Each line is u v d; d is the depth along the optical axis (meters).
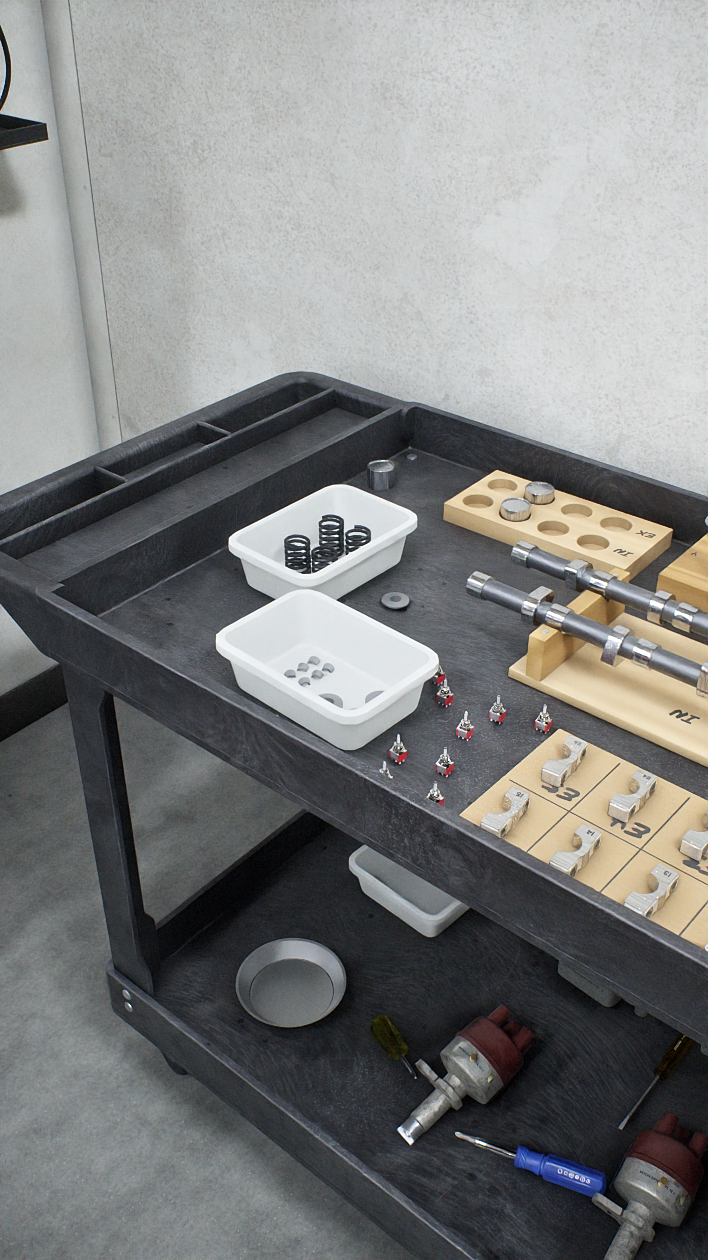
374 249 1.647
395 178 1.573
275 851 1.815
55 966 1.905
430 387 1.689
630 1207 1.338
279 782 1.110
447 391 1.672
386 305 1.677
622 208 1.383
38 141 1.783
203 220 1.842
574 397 1.539
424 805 0.983
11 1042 1.787
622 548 1.410
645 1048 1.564
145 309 2.026
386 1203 1.346
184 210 1.859
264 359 1.888
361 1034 1.584
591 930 0.913
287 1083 1.523
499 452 1.592
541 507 1.495
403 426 1.655
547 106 1.388
